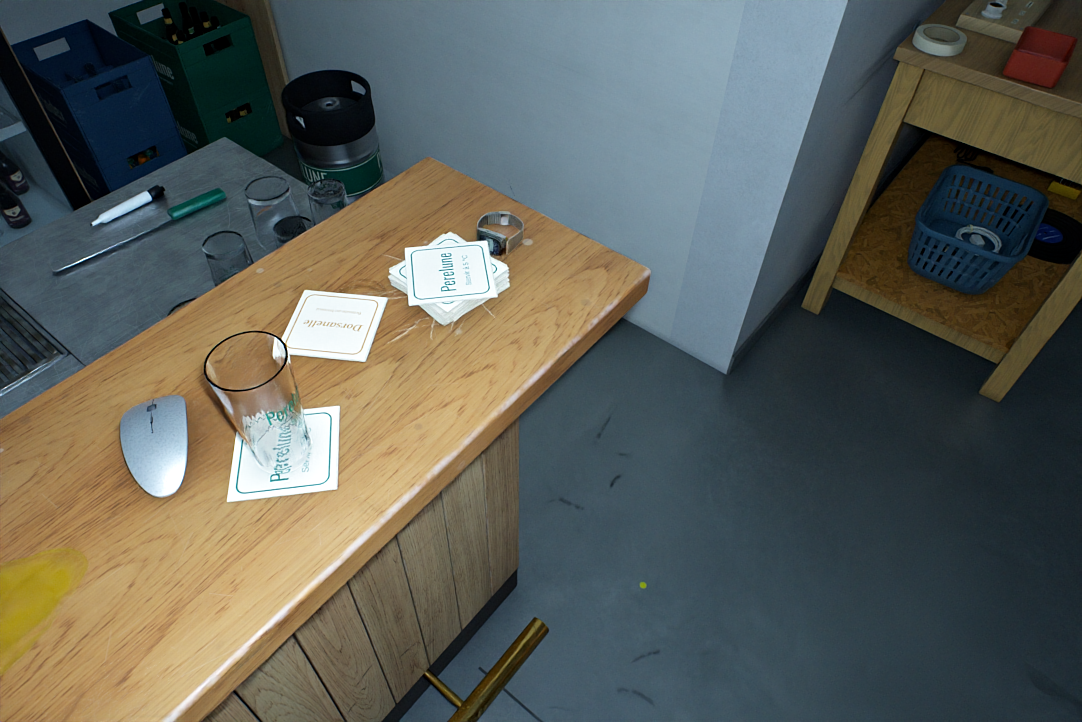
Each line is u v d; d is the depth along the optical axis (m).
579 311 0.797
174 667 0.544
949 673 1.623
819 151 1.769
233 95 2.672
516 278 0.831
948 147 2.677
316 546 0.610
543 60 1.934
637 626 1.683
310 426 0.689
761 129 1.648
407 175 0.959
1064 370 2.219
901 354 2.253
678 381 2.169
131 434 0.653
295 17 2.525
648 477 1.948
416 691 1.537
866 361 2.232
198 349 0.753
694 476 1.952
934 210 2.325
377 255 0.854
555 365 0.757
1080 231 2.360
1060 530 1.861
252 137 2.822
